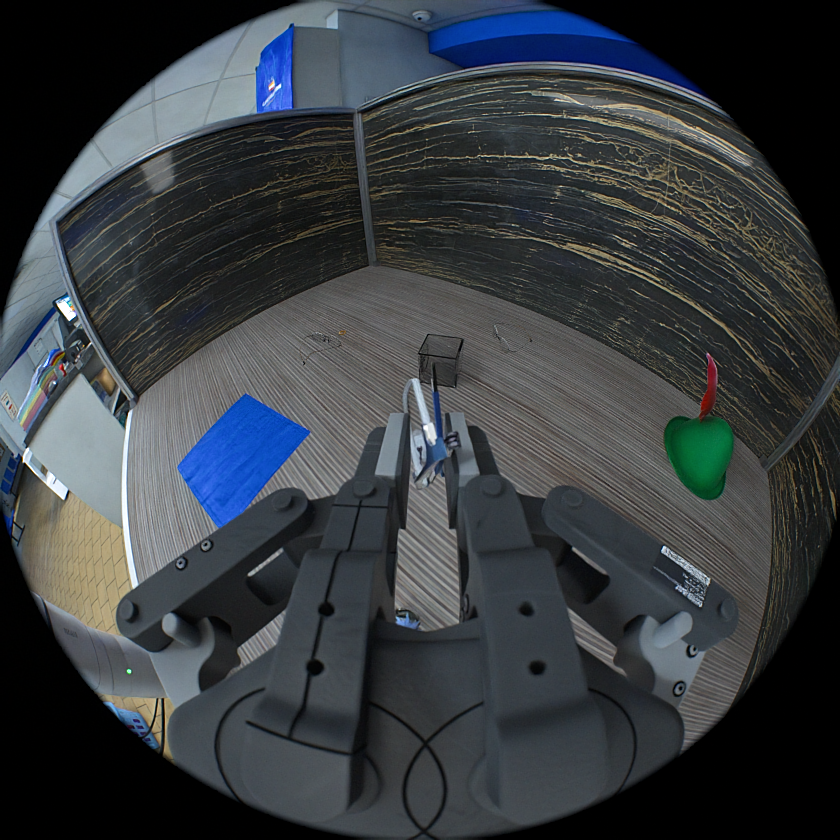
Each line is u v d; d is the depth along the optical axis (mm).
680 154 151
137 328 517
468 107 403
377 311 801
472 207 680
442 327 712
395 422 88
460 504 61
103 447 667
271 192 640
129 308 457
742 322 265
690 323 406
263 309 916
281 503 50
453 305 809
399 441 77
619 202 374
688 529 277
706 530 261
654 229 350
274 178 607
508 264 740
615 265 496
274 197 662
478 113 407
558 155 389
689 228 271
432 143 573
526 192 533
